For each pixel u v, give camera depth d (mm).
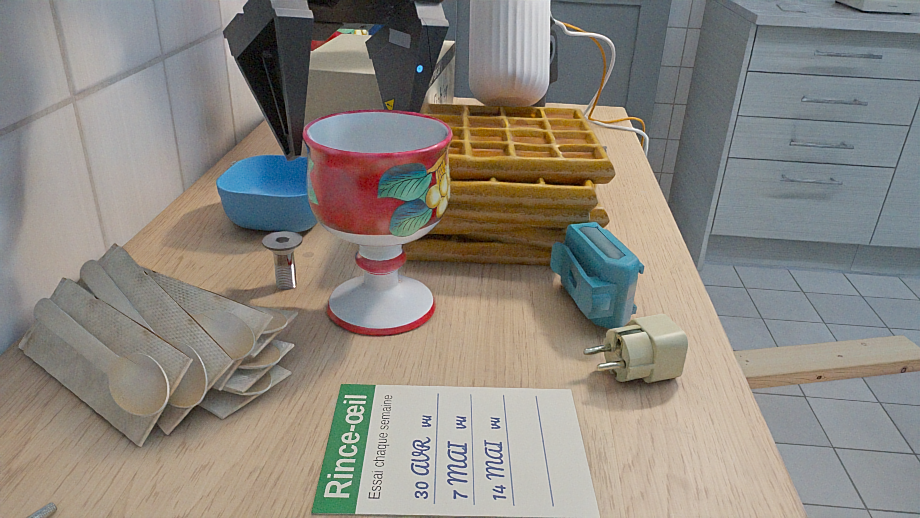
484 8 668
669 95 2867
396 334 503
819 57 2183
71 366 441
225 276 567
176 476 377
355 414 424
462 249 597
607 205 726
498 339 503
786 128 2294
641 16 2554
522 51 657
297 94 446
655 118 2916
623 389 458
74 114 538
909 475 1686
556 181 577
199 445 398
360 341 494
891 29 2093
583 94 2719
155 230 635
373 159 429
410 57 500
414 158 438
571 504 369
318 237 635
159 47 658
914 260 2546
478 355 485
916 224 2413
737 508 372
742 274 2555
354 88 740
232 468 384
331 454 394
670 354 452
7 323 479
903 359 2036
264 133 887
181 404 401
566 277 542
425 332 507
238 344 428
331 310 518
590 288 494
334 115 499
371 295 516
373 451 397
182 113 714
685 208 2775
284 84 438
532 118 670
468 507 364
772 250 2571
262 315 443
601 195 749
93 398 422
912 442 1790
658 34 2577
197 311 453
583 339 507
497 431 416
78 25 534
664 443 414
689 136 2791
